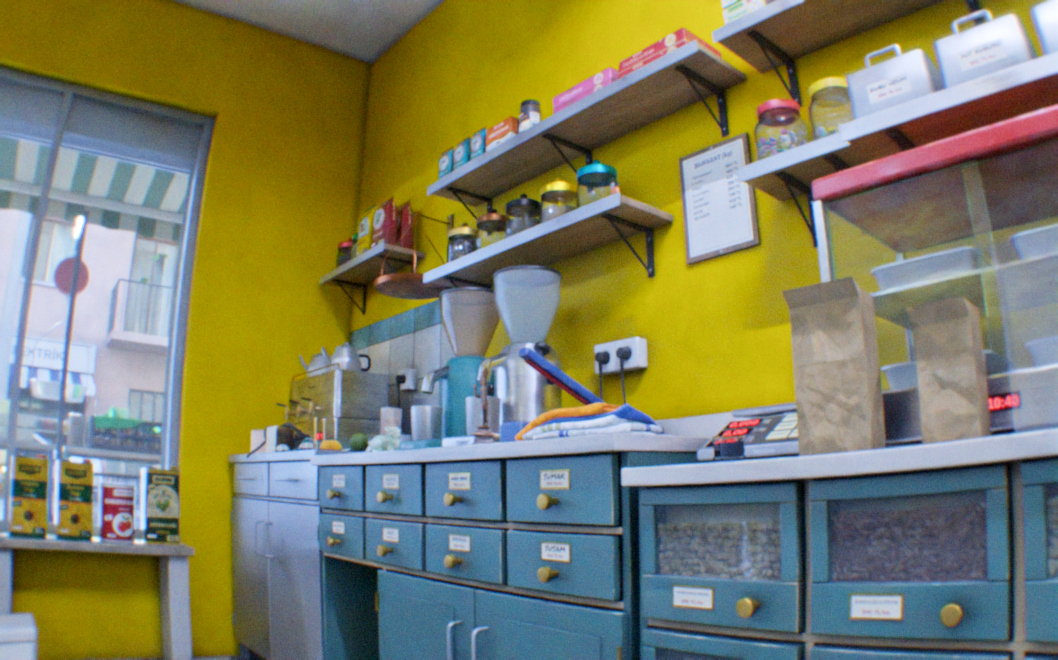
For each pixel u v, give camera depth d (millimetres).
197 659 2576
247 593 2588
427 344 2848
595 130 2124
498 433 1875
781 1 1494
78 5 2638
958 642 744
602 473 1232
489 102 2757
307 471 2224
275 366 3117
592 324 2160
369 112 3626
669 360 1918
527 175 2441
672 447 1293
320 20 3296
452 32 3081
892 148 1264
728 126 1858
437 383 2756
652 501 1140
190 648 2415
